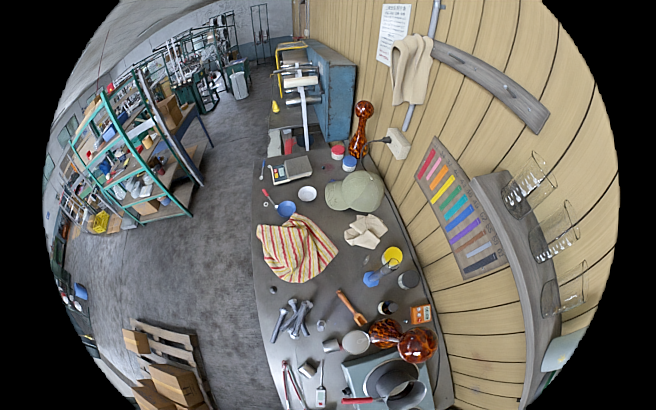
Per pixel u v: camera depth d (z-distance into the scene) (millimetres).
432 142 489
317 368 417
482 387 170
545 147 145
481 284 340
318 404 310
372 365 375
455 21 213
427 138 516
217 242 1507
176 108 1302
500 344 205
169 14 1633
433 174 519
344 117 1079
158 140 1102
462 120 353
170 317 981
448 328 457
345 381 385
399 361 369
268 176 880
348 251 676
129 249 1269
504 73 178
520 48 103
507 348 173
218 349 927
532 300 106
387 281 607
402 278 567
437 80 386
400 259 604
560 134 100
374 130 898
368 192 696
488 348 242
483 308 319
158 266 1257
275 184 829
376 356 407
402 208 772
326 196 788
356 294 581
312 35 1865
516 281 143
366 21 593
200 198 1788
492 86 217
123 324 644
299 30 3054
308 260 640
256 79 4045
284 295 571
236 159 2150
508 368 125
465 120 343
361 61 808
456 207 435
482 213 341
